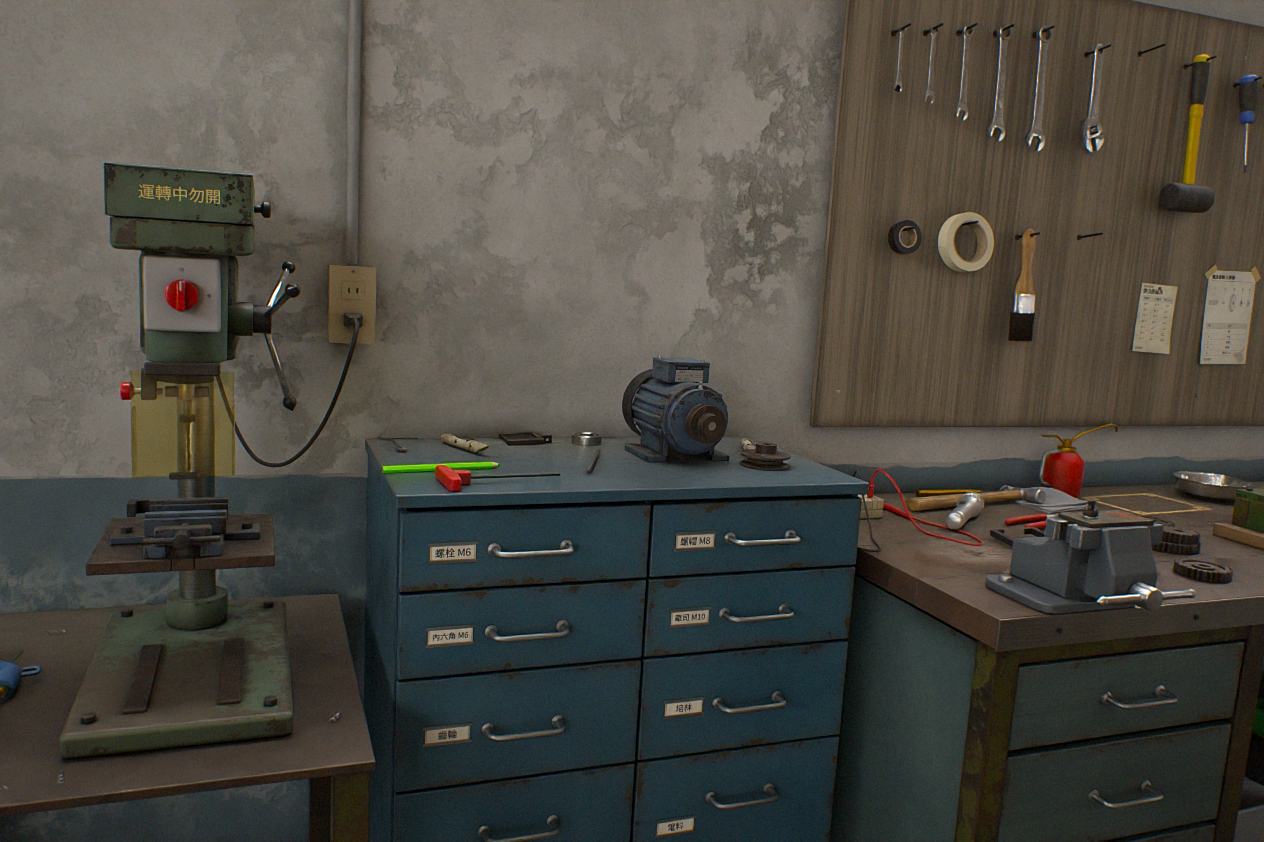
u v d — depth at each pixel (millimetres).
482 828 1362
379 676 1462
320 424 1477
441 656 1303
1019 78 1924
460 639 1308
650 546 1389
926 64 1846
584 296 1719
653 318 1771
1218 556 1648
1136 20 2001
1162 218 2111
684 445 1536
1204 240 2163
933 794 1436
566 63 1641
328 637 1441
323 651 1389
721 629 1449
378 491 1473
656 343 1781
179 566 1132
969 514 1755
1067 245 2032
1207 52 2080
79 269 1441
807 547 1478
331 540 1634
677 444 1540
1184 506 2035
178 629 1359
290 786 1677
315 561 1630
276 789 1669
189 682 1199
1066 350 2077
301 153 1521
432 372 1647
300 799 1687
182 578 1367
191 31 1442
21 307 1423
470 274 1643
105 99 1418
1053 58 1945
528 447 1620
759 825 1531
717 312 1813
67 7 1383
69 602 1509
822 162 1839
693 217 1766
